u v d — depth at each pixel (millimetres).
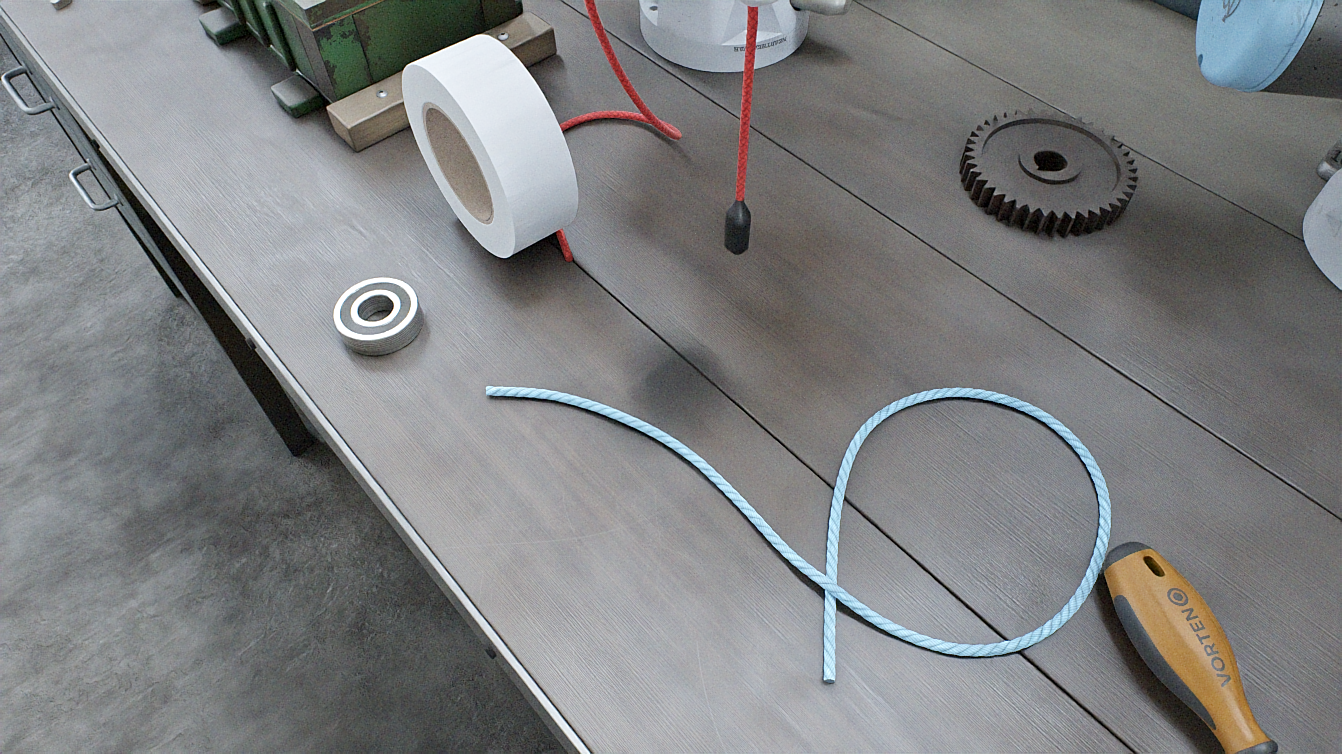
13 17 717
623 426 474
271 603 1332
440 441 470
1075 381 486
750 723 382
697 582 421
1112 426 468
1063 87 639
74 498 1444
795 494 447
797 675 394
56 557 1383
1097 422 470
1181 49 663
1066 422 470
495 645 405
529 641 405
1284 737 375
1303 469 451
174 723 1231
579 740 380
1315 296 518
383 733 1218
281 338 514
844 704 386
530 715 1229
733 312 519
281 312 525
